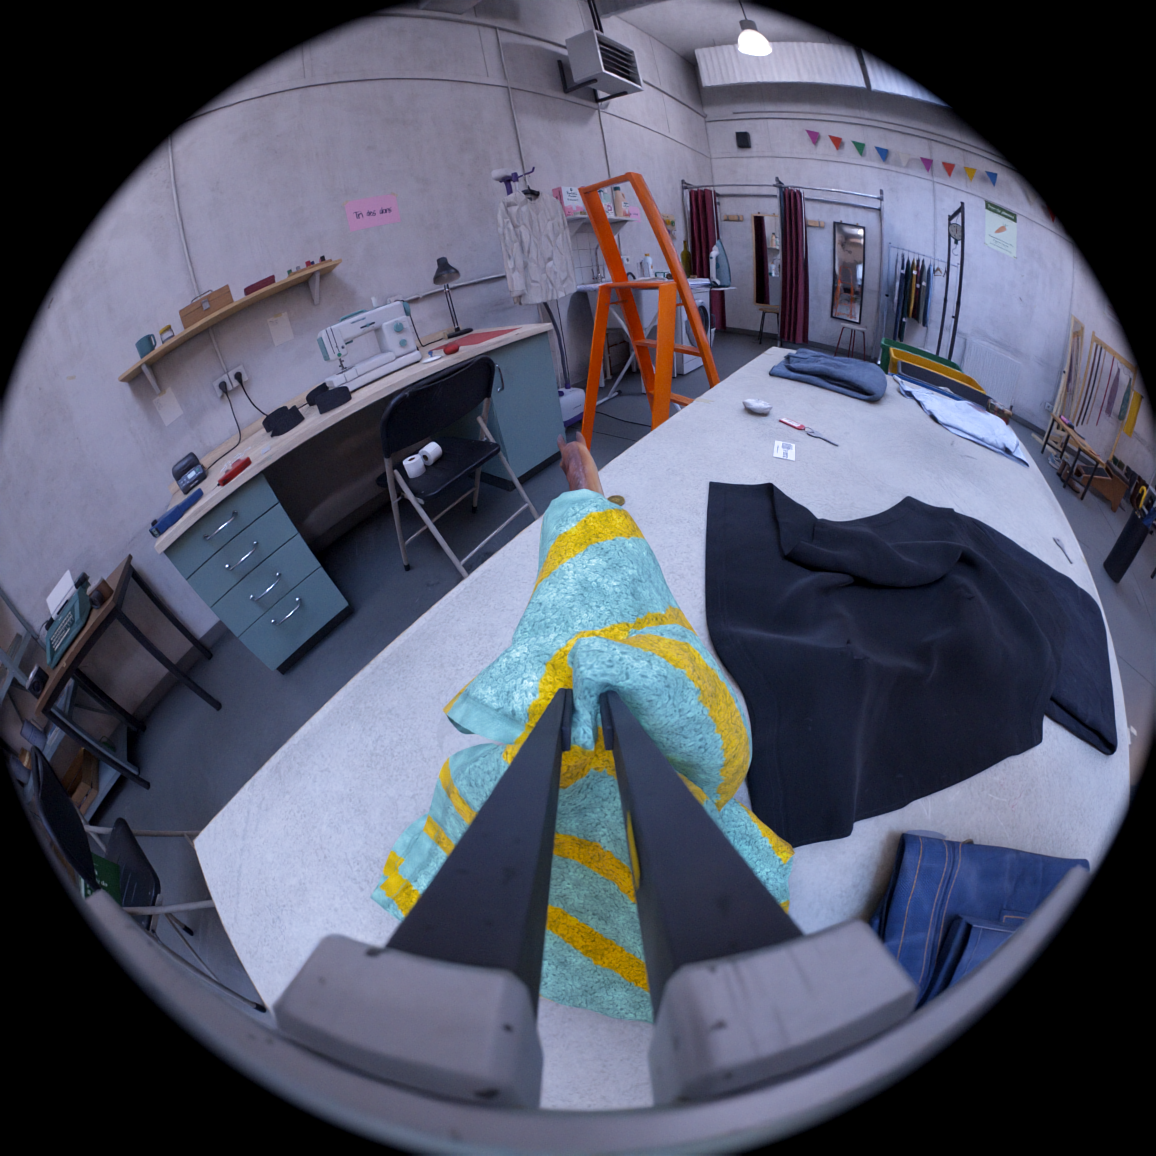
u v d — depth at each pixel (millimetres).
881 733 196
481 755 131
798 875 159
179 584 1219
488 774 117
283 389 1349
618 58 948
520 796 50
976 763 159
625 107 1632
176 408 952
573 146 1660
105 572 848
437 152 1163
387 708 285
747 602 309
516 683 139
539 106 1276
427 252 1531
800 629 273
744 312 4086
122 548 911
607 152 1848
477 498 1743
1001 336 1852
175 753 975
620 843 124
